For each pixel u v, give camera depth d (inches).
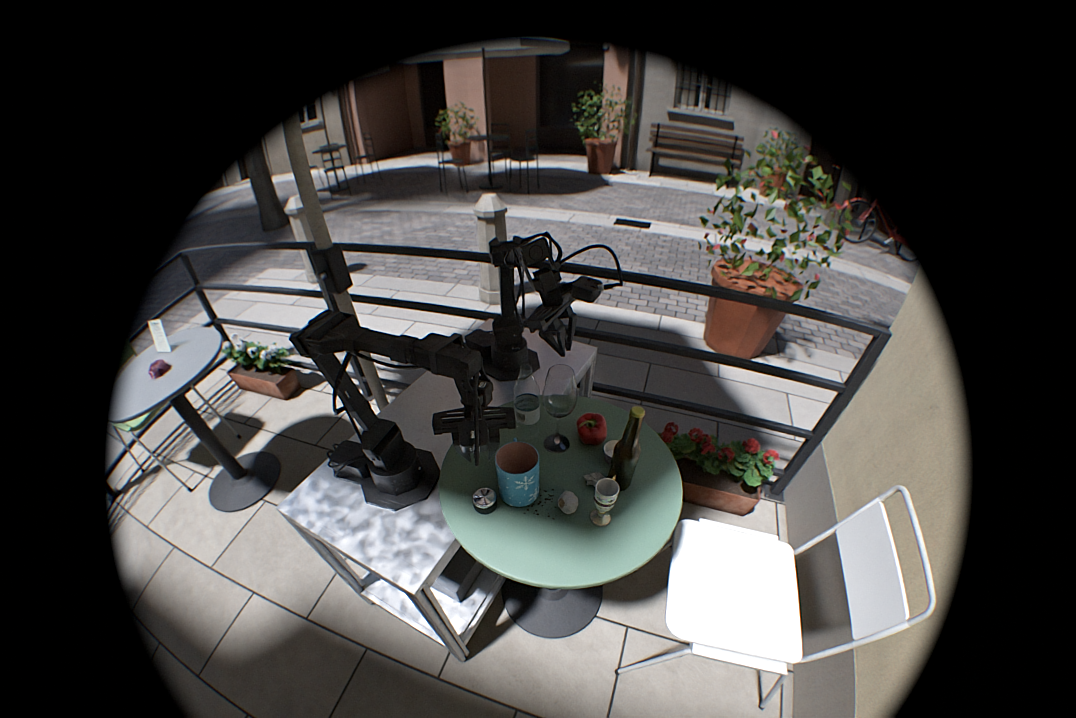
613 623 55.52
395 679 50.27
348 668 50.96
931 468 33.54
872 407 47.35
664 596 58.10
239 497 69.06
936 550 30.16
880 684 32.25
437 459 40.99
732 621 37.67
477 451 21.86
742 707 47.47
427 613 35.09
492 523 32.74
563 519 32.99
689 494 67.22
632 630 54.82
